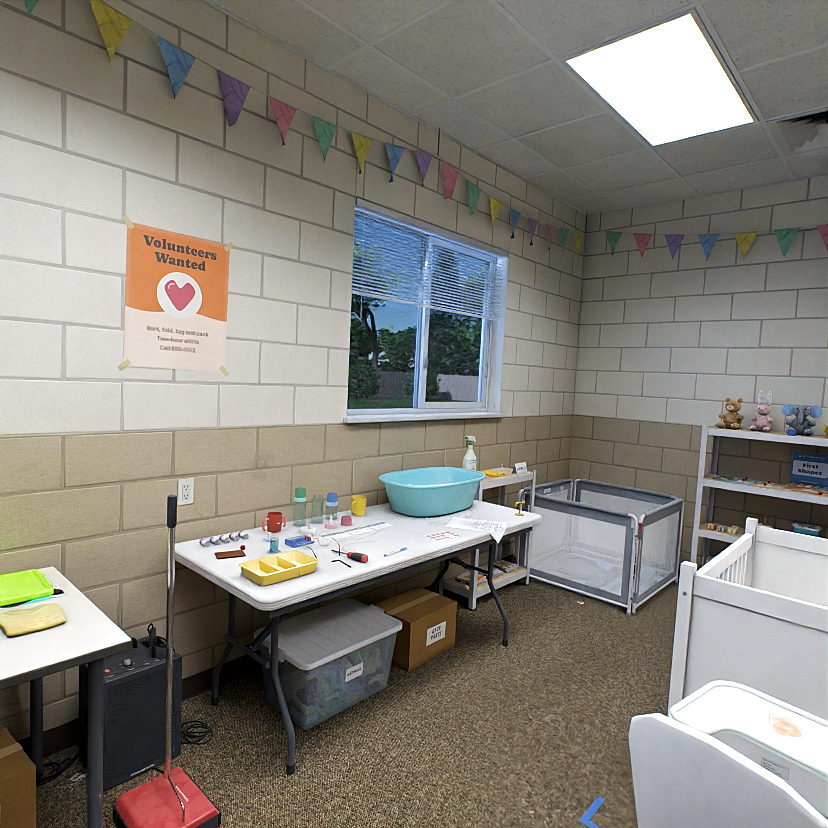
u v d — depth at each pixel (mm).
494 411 4152
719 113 2959
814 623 1649
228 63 2360
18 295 1887
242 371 2533
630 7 2174
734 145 3347
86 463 2087
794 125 3072
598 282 4818
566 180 4057
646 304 4543
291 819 1834
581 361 4939
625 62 2535
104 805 1853
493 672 2818
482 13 2252
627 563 3609
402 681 2694
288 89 2583
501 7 2207
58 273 1968
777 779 854
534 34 2372
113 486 2165
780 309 3911
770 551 2564
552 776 2094
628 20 2251
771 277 3944
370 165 2991
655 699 2646
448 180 3411
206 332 2389
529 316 4317
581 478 4962
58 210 1952
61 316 1986
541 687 2701
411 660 2788
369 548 2392
